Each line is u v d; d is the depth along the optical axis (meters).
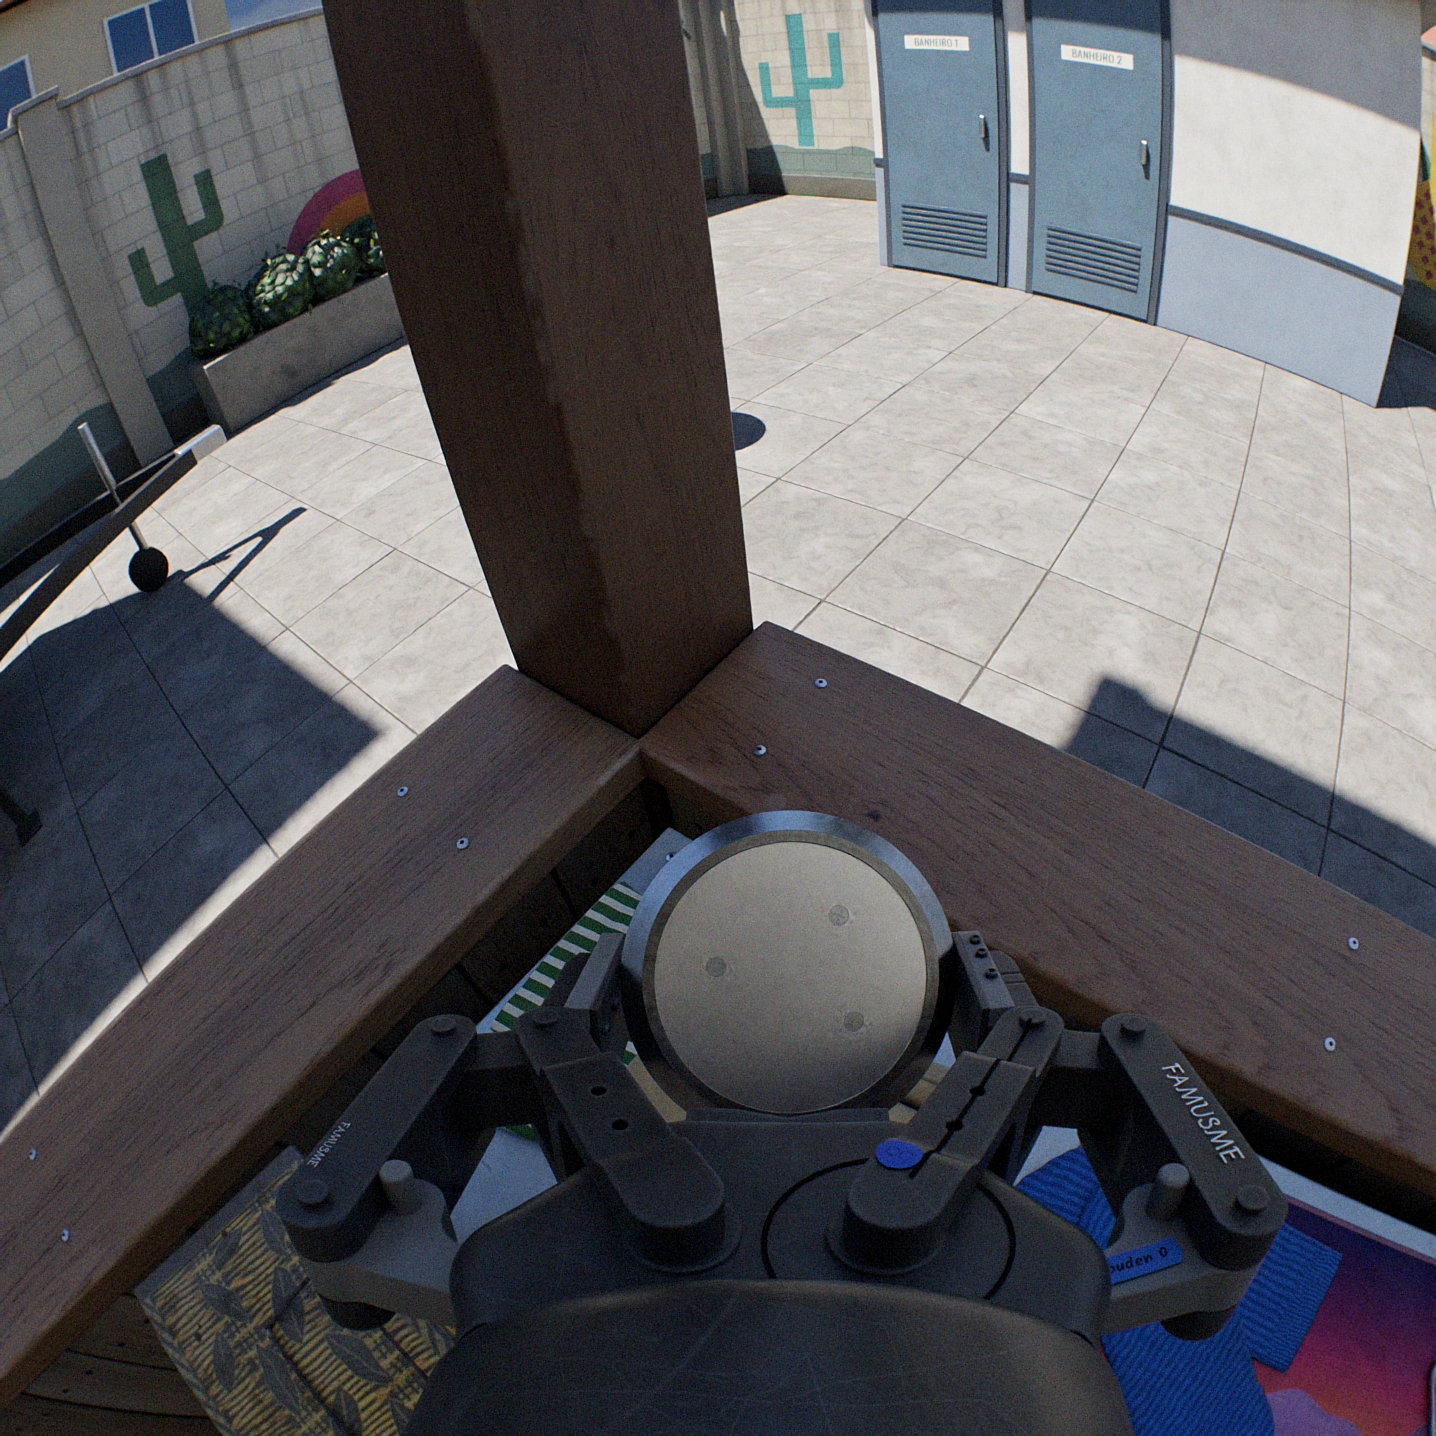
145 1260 0.311
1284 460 2.584
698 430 0.466
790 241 5.384
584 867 0.580
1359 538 2.179
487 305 0.352
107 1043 0.400
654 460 0.447
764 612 2.195
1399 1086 0.279
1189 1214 0.075
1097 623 2.013
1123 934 0.393
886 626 2.104
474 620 2.341
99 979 1.540
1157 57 2.533
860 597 2.195
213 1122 0.364
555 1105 0.106
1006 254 4.049
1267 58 2.122
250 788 1.959
